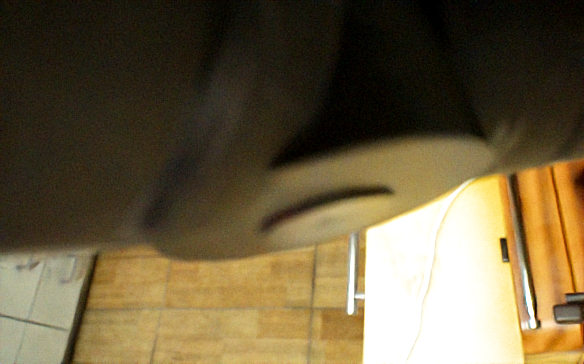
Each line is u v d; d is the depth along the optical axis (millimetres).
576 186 360
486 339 454
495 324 456
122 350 1827
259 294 1729
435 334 471
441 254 501
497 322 457
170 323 1804
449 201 517
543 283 341
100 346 1868
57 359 1760
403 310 491
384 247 525
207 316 1763
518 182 376
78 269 1883
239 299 1747
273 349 1628
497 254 482
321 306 1632
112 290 1959
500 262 478
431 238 507
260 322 1683
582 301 322
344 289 1629
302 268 1713
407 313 488
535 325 323
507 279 469
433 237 506
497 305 463
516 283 347
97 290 1985
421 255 507
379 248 526
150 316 1847
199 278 1842
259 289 1737
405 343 477
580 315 317
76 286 1867
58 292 1791
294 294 1683
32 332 1680
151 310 1856
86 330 1922
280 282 1720
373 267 520
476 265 484
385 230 532
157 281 1902
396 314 491
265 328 1668
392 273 510
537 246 352
